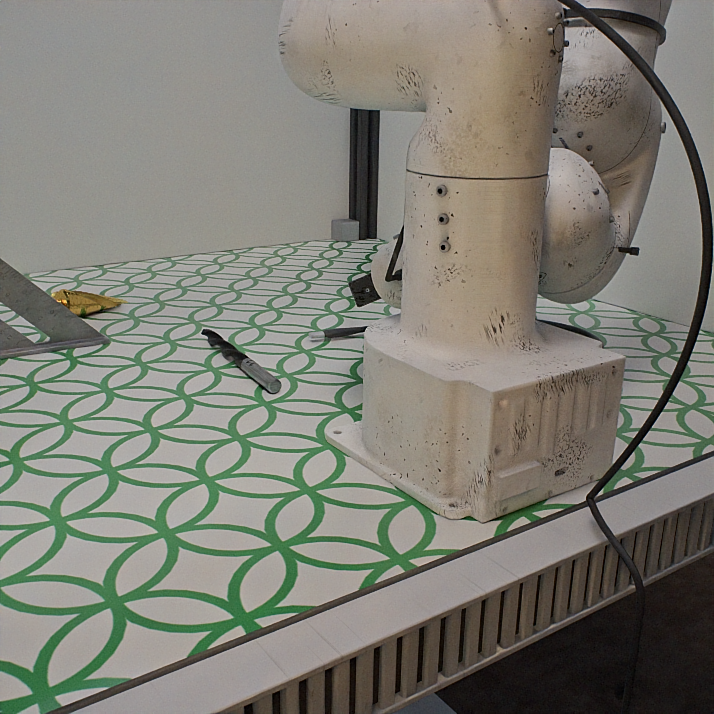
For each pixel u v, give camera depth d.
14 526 0.437
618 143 0.575
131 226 1.013
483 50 0.419
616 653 1.697
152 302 0.852
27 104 0.909
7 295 0.678
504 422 0.434
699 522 0.493
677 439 0.554
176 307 0.836
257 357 0.697
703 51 0.741
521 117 0.432
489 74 0.421
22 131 0.914
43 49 0.903
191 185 1.042
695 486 0.498
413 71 0.444
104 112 0.958
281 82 1.073
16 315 0.801
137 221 1.015
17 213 0.934
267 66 1.056
